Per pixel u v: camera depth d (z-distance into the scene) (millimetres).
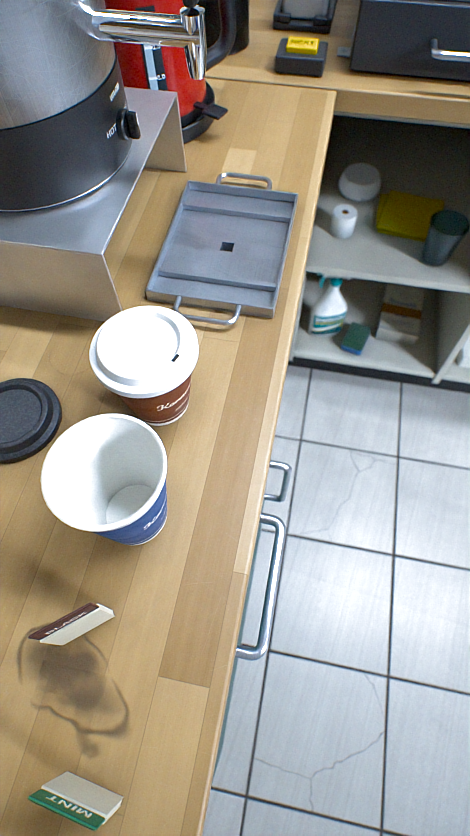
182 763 350
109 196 492
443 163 1338
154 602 403
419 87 769
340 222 1160
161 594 406
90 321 548
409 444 1477
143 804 339
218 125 726
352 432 1498
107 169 486
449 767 1091
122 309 556
